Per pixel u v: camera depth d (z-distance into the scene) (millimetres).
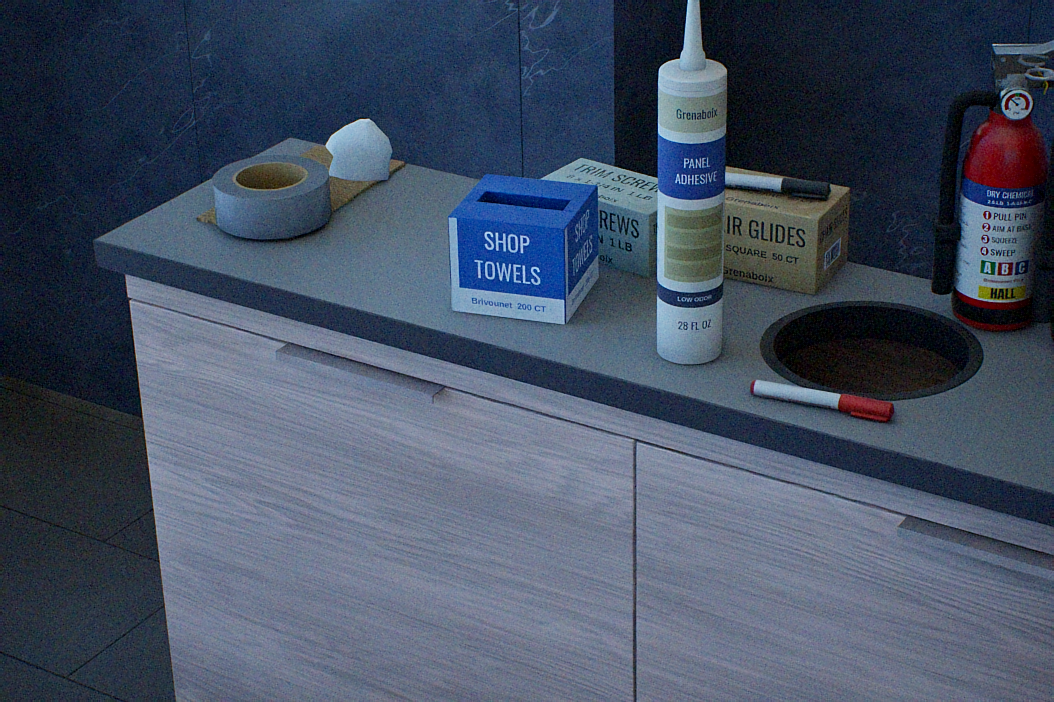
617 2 2949
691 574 2143
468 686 2379
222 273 2298
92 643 3191
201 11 3347
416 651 2401
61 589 3321
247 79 3352
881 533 2001
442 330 2165
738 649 2150
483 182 2232
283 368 2335
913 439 1950
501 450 2213
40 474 3634
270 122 3363
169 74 3437
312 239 2370
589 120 3040
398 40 3164
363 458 2324
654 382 2058
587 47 2993
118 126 3545
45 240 3752
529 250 2145
